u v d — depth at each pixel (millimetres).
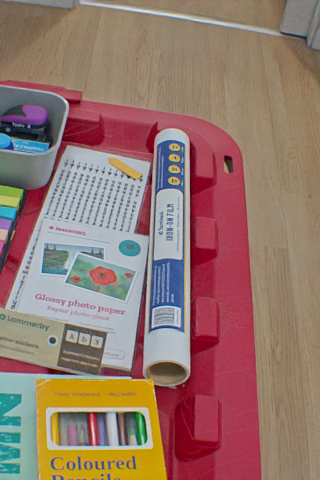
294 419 1481
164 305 611
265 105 2274
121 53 2354
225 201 754
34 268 657
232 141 828
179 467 552
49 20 2439
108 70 2271
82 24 2451
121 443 525
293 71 2454
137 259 685
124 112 834
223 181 776
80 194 743
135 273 673
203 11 2657
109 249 688
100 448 517
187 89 2264
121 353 608
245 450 554
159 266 644
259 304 1690
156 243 667
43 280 649
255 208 1922
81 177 761
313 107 2315
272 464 1398
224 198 757
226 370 605
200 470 544
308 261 1816
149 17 2557
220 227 725
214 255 694
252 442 560
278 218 1910
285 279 1759
